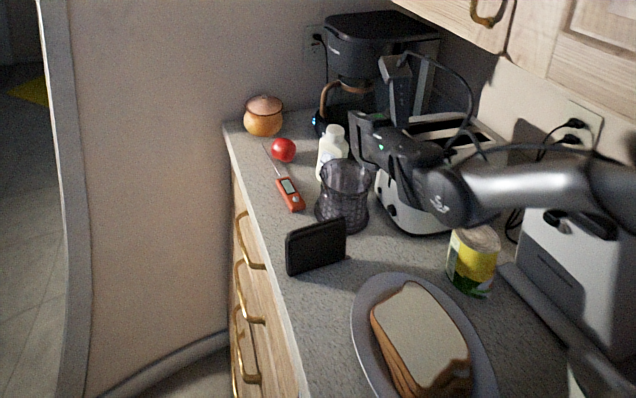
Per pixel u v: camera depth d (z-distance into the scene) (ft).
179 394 4.472
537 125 3.087
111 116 3.537
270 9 3.757
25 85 9.874
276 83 4.019
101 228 3.826
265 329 3.082
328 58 3.512
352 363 2.056
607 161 1.181
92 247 3.852
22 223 6.222
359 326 2.140
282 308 2.300
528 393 2.102
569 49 1.707
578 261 2.256
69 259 3.762
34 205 6.522
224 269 4.500
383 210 2.968
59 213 6.385
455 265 2.415
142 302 4.240
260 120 3.608
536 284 2.481
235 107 3.938
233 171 3.940
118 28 3.336
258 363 3.270
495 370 2.133
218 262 4.441
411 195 1.718
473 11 2.018
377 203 3.030
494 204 1.406
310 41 3.989
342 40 3.281
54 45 3.168
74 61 3.293
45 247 5.859
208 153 3.987
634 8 1.489
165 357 4.529
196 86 3.730
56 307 5.176
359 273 2.477
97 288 4.002
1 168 7.268
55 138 3.425
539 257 2.436
